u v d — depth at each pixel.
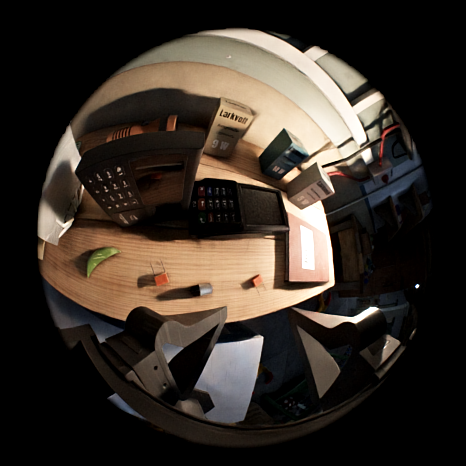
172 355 0.169
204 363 0.050
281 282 0.233
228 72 0.103
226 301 0.178
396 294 1.635
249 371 0.223
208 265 0.180
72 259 0.066
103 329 0.106
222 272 0.187
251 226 0.185
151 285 0.137
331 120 0.165
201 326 0.055
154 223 0.157
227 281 0.187
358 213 0.698
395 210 0.316
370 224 0.900
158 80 0.077
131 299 0.117
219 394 0.165
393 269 0.780
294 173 0.373
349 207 0.634
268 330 0.979
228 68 0.092
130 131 0.122
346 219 0.835
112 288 0.105
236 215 0.181
